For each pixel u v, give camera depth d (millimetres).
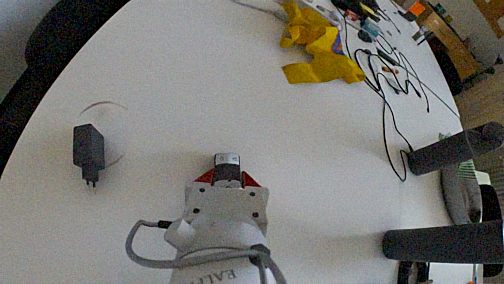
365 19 676
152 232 237
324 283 290
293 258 290
